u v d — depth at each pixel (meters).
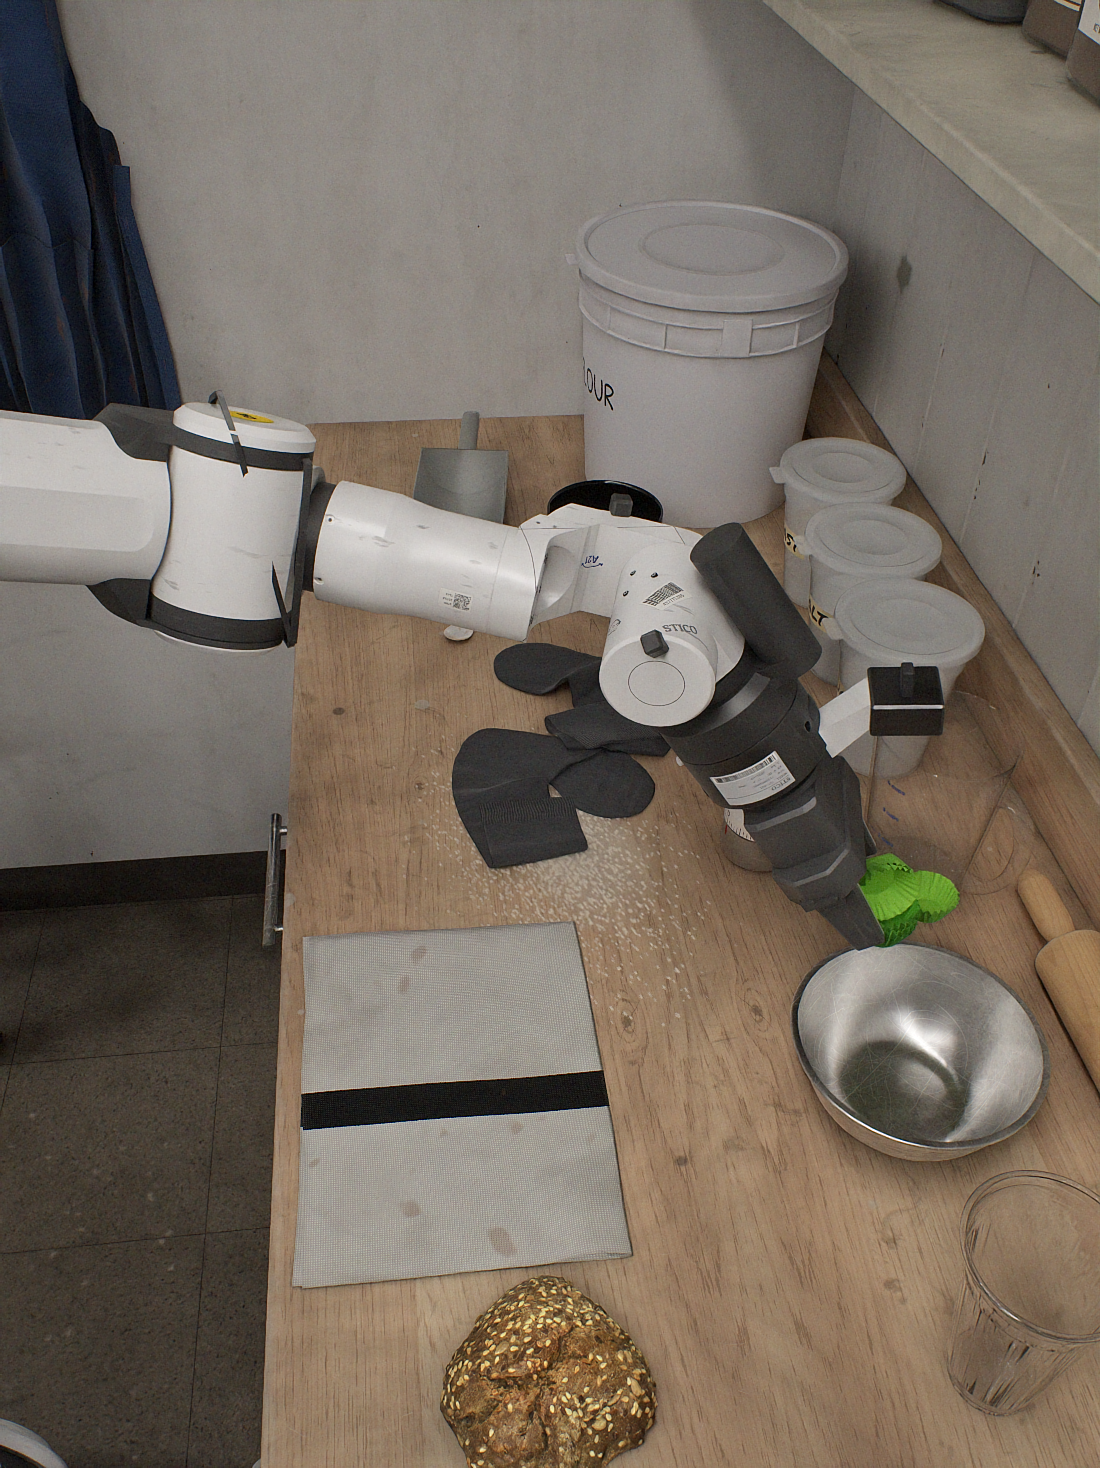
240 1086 1.945
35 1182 1.818
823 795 0.822
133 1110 1.910
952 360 1.306
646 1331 0.789
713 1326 0.793
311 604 1.362
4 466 0.660
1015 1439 0.747
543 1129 0.891
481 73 1.464
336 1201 0.845
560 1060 0.934
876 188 1.476
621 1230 0.830
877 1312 0.802
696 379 1.372
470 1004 0.970
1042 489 1.141
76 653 1.887
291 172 1.506
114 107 1.440
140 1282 1.713
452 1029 0.952
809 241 1.440
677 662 0.725
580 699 1.244
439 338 1.653
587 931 1.030
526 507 1.522
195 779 2.063
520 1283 0.791
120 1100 1.922
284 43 1.421
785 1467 0.733
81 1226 1.771
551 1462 0.713
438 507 1.497
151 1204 1.798
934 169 1.321
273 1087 1.946
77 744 1.991
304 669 1.277
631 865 1.086
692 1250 0.830
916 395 1.399
